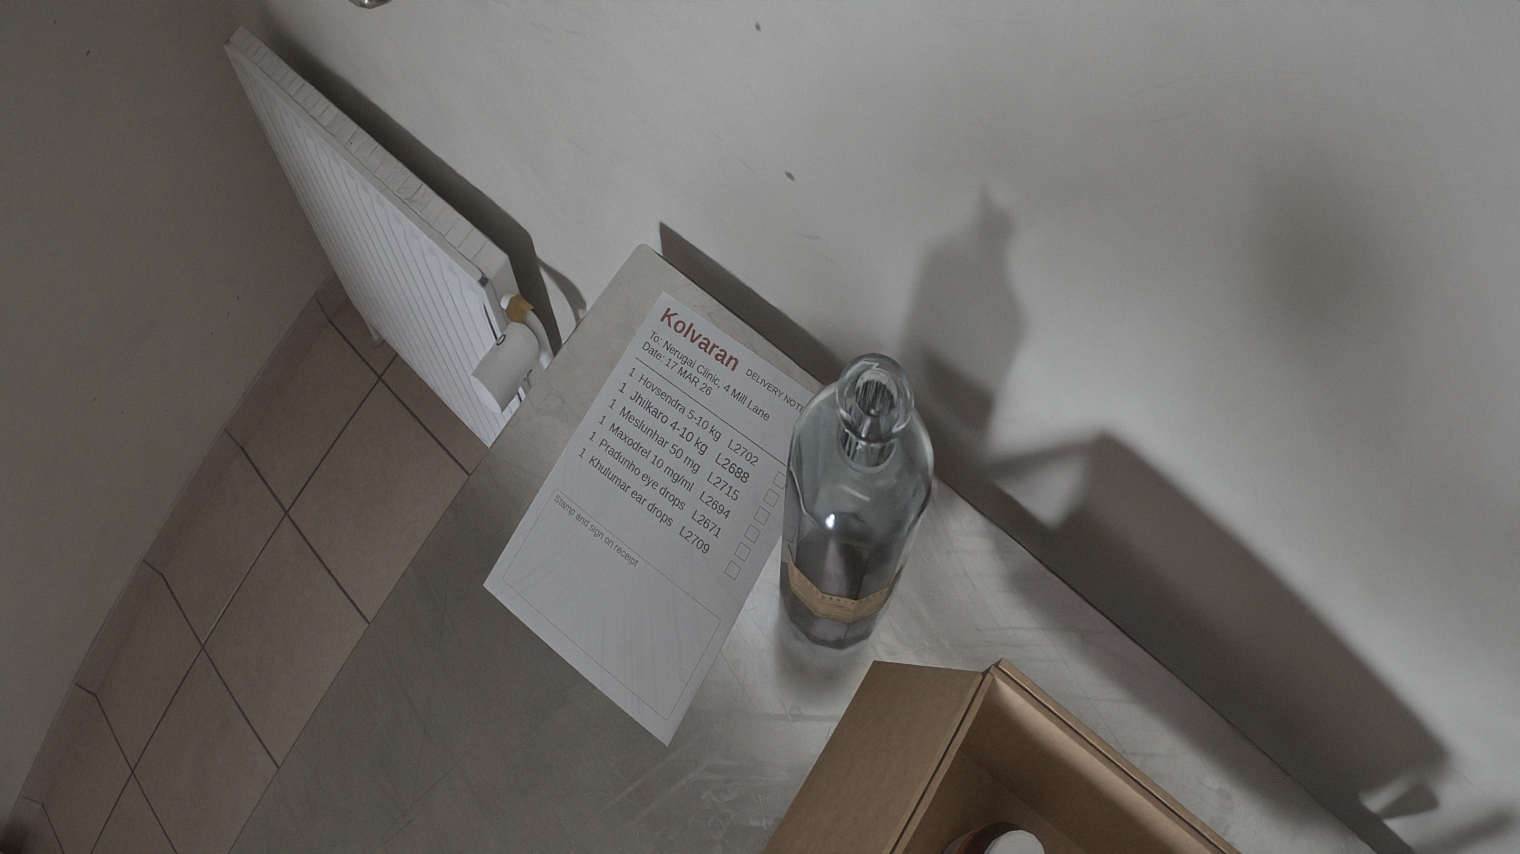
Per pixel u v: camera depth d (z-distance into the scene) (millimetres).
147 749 1331
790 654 520
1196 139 293
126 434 1268
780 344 643
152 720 1354
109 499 1274
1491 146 187
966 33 344
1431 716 360
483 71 674
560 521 552
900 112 404
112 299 1133
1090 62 309
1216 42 260
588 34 538
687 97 515
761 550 544
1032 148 361
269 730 1363
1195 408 385
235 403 1521
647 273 621
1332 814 460
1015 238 406
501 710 508
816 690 512
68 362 1082
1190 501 429
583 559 543
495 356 805
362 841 474
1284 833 459
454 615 530
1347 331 286
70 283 1033
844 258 517
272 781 485
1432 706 355
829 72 419
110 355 1171
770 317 626
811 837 407
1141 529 478
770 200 529
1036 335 440
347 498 1534
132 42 971
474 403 1210
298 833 473
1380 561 338
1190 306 349
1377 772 430
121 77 979
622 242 711
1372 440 305
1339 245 267
